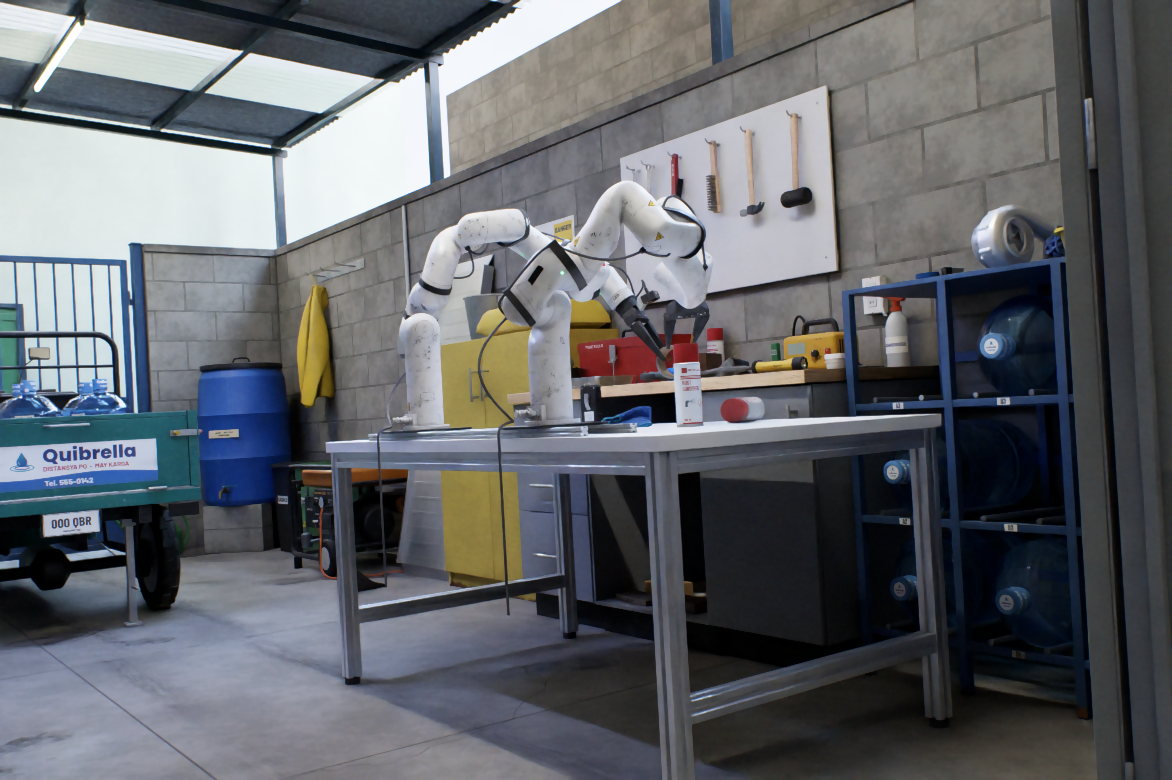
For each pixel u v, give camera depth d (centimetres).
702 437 205.1
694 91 411.3
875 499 307.9
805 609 296.7
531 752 246.8
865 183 348.5
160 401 711.0
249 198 1114.7
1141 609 134.3
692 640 341.1
